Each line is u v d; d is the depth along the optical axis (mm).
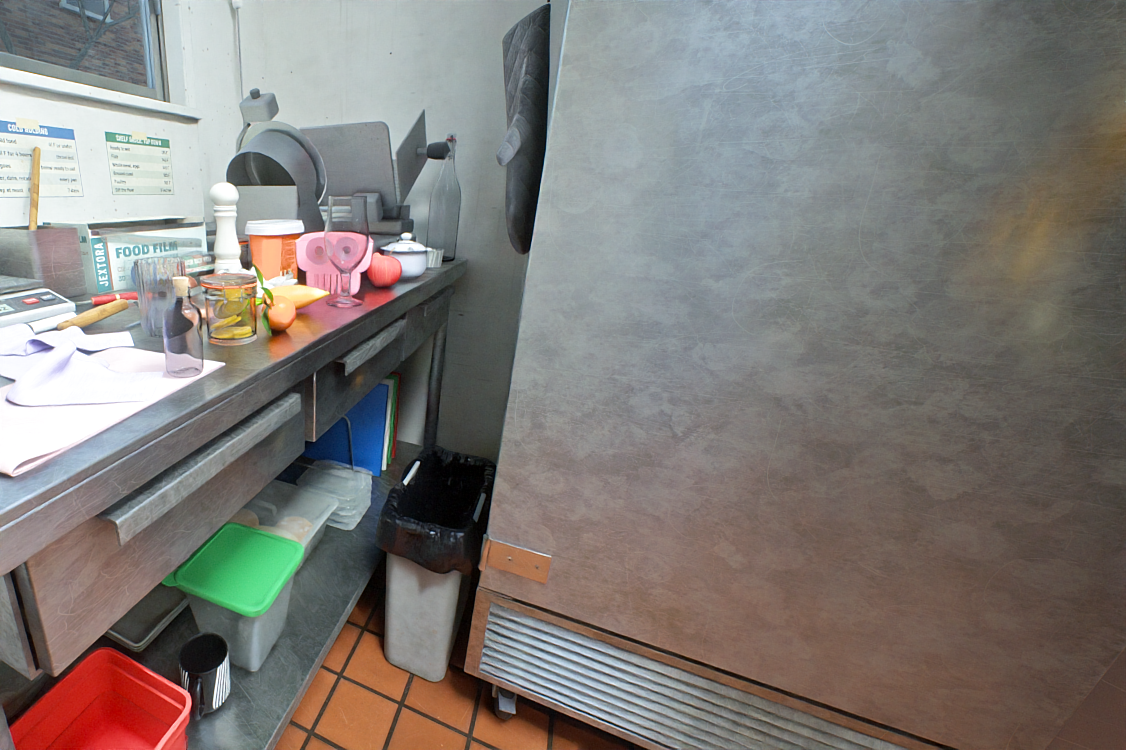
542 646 948
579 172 663
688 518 731
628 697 898
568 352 738
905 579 634
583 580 837
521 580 892
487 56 1347
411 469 1248
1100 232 481
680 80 588
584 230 681
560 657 944
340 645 1263
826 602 683
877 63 514
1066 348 513
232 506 584
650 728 893
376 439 1501
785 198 577
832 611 682
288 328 718
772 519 682
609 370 720
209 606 1062
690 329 659
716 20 559
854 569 656
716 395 668
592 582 831
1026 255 507
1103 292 491
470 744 1038
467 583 1261
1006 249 512
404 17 1411
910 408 583
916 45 498
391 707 1111
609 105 626
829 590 677
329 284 989
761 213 591
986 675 626
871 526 634
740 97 569
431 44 1401
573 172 666
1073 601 569
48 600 374
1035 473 551
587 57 622
